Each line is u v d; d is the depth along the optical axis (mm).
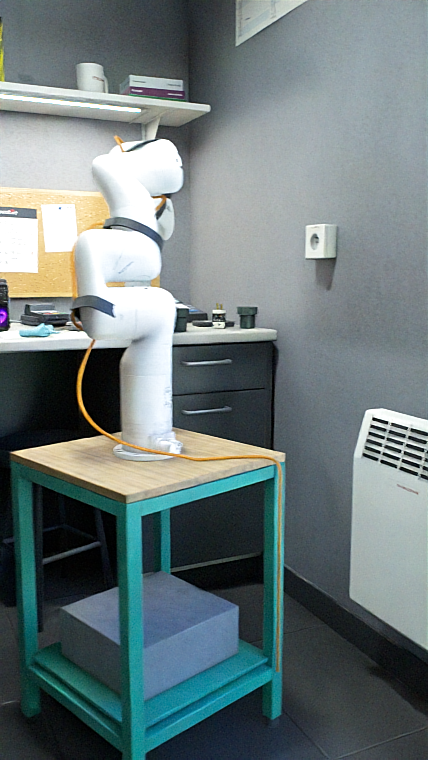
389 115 1512
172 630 1313
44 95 2005
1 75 1994
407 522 1400
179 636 1305
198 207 2421
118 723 1212
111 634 1299
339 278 1713
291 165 1873
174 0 2367
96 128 2313
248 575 2125
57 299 2334
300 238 1857
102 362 2029
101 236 1264
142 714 1173
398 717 1462
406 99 1461
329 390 1783
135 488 1131
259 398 1989
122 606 1140
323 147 1737
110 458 1317
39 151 2246
